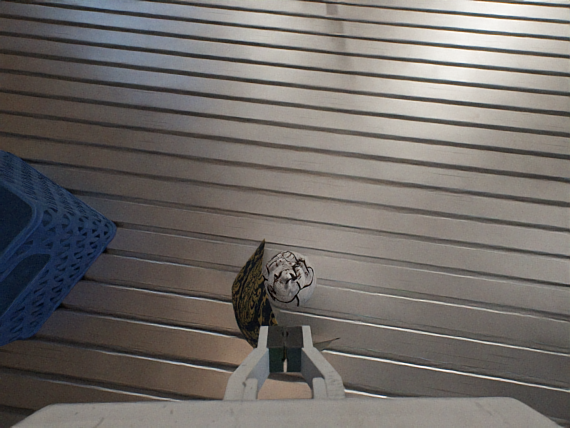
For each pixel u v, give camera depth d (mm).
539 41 409
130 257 326
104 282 325
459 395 279
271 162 356
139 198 344
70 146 365
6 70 405
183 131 370
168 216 336
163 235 329
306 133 368
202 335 297
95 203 341
